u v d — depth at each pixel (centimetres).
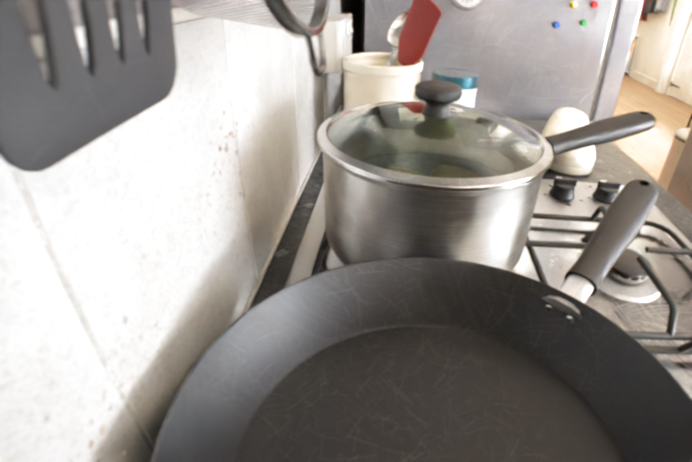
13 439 13.1
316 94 65.7
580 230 50.7
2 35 6.9
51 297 14.8
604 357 24.6
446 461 21.7
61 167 15.0
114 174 18.4
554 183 56.7
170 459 17.7
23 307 13.4
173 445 18.3
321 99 70.4
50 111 8.3
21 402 13.4
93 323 17.3
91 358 17.1
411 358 28.2
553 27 82.6
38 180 13.9
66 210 15.5
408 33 57.7
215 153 29.9
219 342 23.4
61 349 15.3
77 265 16.2
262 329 26.0
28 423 13.7
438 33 86.0
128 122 19.2
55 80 8.3
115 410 18.8
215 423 21.4
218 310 32.1
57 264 15.2
